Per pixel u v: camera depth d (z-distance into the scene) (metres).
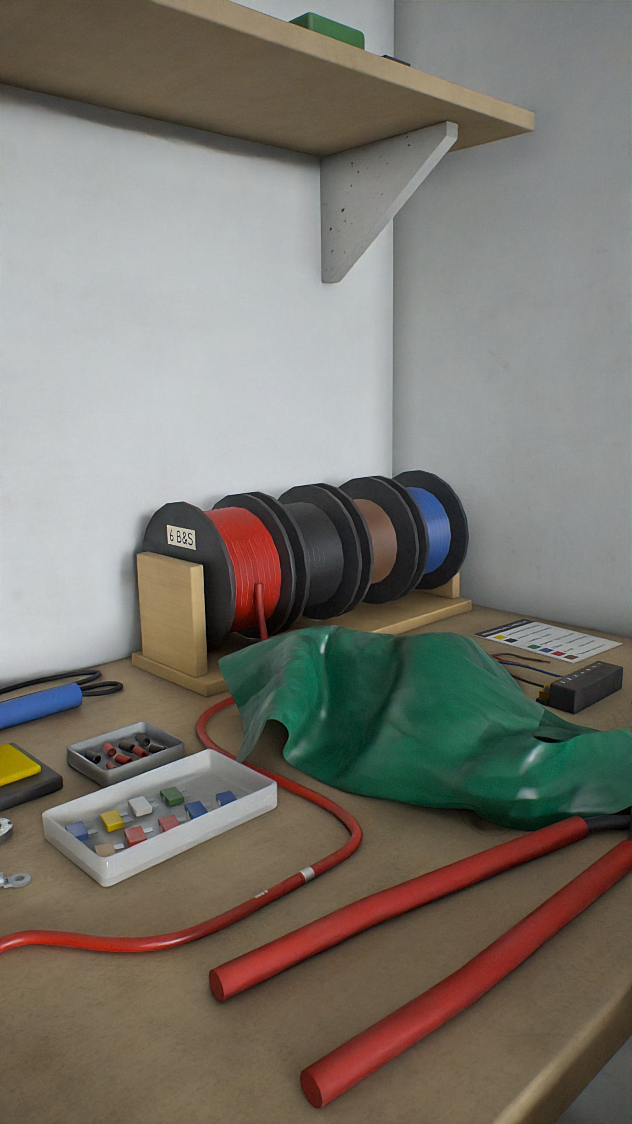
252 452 1.041
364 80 0.780
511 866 0.526
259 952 0.436
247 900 0.493
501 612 1.110
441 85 0.834
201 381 0.974
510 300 1.041
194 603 0.825
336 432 1.137
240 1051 0.391
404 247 1.147
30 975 0.444
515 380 1.054
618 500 0.979
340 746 0.669
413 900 0.486
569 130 0.952
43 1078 0.378
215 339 0.979
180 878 0.528
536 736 0.723
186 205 0.927
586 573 1.024
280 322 1.043
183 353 0.951
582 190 0.952
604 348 0.962
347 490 1.071
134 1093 0.369
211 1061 0.386
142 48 0.696
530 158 0.992
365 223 1.011
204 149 0.933
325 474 1.134
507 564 1.106
